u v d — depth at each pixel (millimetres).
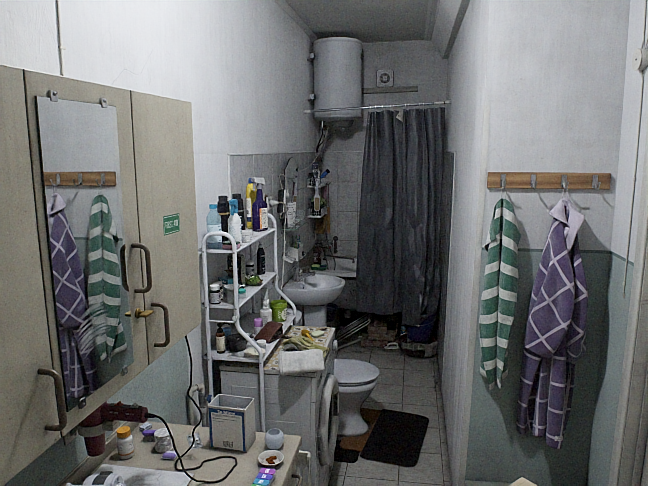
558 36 2094
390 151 4352
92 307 919
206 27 2337
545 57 2117
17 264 743
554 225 2157
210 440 1658
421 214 4373
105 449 1444
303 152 4425
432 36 4672
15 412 742
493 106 2185
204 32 2317
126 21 1683
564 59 2106
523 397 2309
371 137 4423
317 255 4886
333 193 5292
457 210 3314
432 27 4345
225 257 2663
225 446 1648
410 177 4350
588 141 2145
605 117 2118
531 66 2132
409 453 3111
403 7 3765
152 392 1924
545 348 2201
